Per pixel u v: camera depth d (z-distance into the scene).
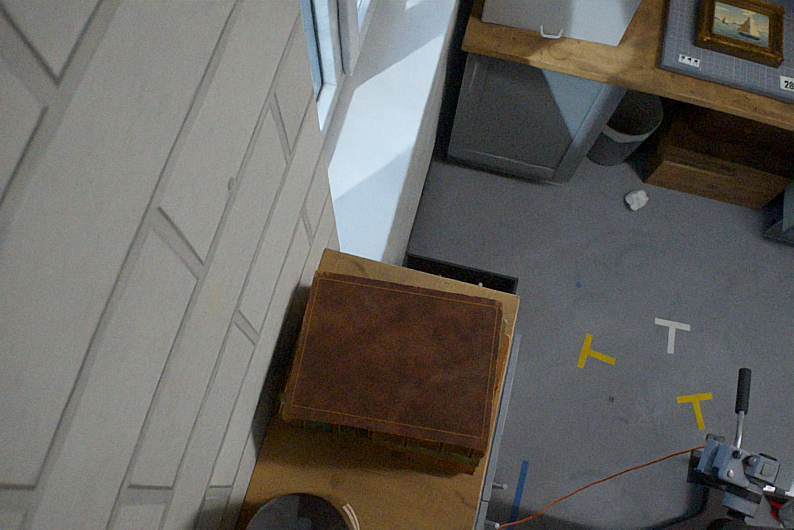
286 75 0.416
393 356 0.571
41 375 0.222
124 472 0.317
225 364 0.446
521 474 2.377
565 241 2.679
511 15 1.877
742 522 2.218
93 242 0.235
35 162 0.190
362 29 1.347
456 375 0.567
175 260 0.314
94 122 0.216
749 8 1.899
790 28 1.924
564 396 2.473
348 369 0.567
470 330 0.580
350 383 0.563
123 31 0.218
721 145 2.501
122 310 0.272
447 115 2.861
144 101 0.246
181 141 0.287
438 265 2.226
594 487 2.369
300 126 0.482
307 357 0.569
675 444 2.424
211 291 0.374
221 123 0.328
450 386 0.564
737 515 1.215
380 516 0.624
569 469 2.388
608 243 2.680
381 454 0.642
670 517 2.339
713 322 2.581
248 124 0.368
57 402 0.237
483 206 2.722
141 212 0.267
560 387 2.484
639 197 2.696
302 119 0.483
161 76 0.254
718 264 2.661
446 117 2.857
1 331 0.194
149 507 0.365
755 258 2.674
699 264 2.660
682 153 2.519
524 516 2.332
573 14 1.823
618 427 2.440
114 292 0.261
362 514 0.624
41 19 0.175
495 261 2.644
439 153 2.799
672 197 2.755
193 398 0.396
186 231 0.319
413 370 0.568
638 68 1.892
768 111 1.857
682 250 2.678
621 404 2.468
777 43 1.862
